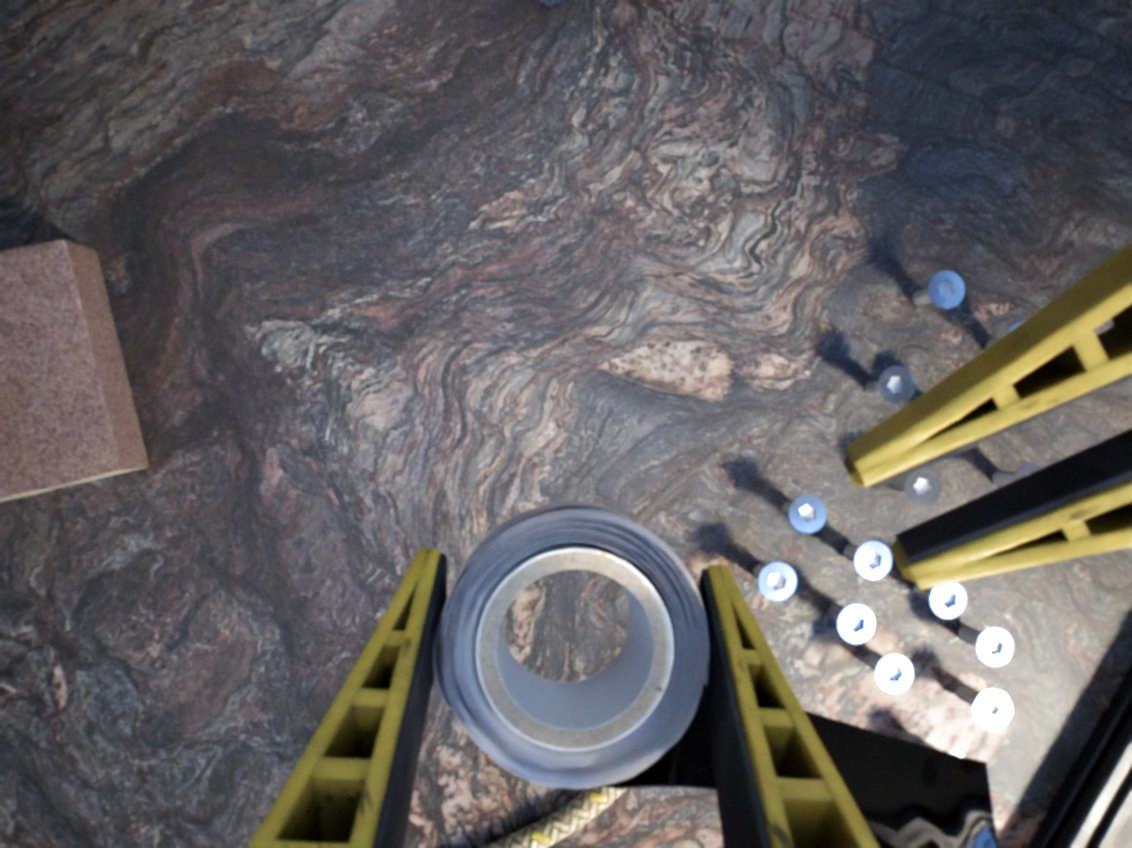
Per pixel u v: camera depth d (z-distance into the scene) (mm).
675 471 368
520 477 363
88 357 325
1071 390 104
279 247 356
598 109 368
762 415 372
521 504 363
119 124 352
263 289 355
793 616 372
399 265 360
